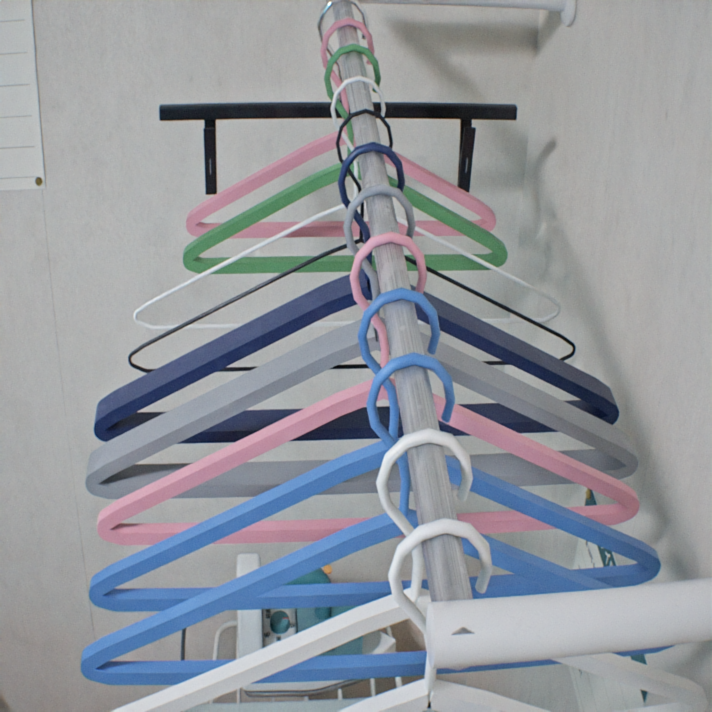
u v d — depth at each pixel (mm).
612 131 911
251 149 1184
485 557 465
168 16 1105
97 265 1230
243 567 1347
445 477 488
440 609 423
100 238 1215
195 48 1124
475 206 987
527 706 523
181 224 1217
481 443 1400
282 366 732
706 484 717
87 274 1234
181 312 1270
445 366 732
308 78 1152
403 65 1155
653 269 820
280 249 1244
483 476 655
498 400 749
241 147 1182
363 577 1488
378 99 1171
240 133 1174
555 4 1013
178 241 1227
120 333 1275
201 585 1468
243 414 821
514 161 1219
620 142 891
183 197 1202
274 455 1377
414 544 458
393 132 1190
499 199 1240
